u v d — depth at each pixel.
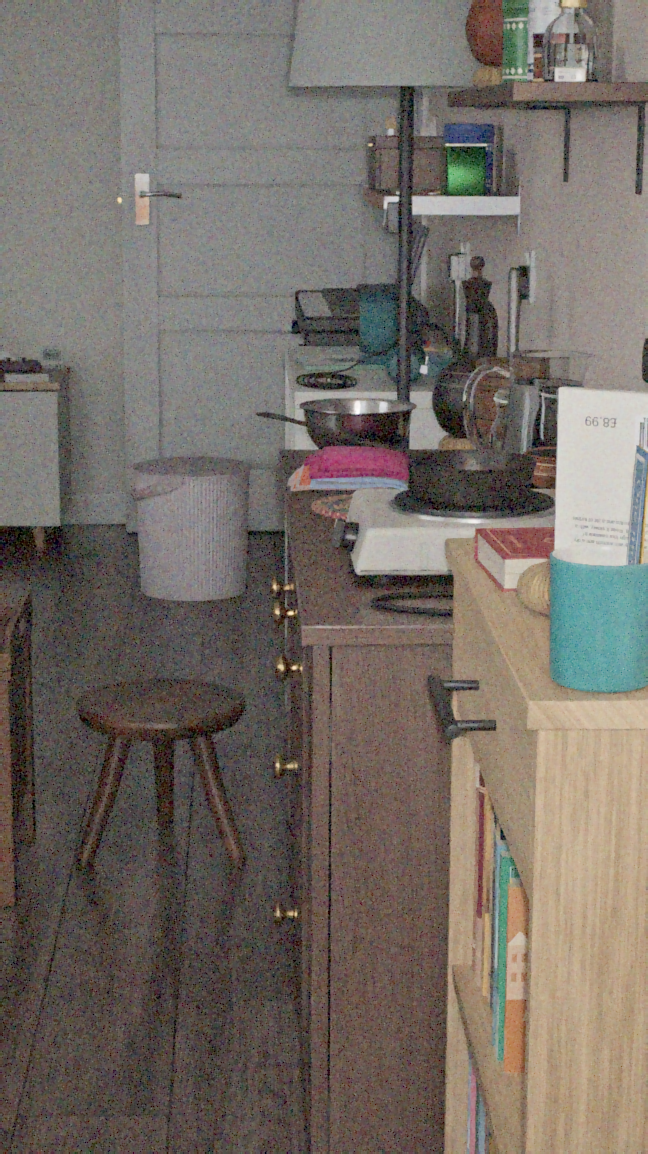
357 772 2.196
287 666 2.534
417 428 3.658
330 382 3.770
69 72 6.289
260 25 6.121
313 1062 2.264
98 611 5.394
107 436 6.523
